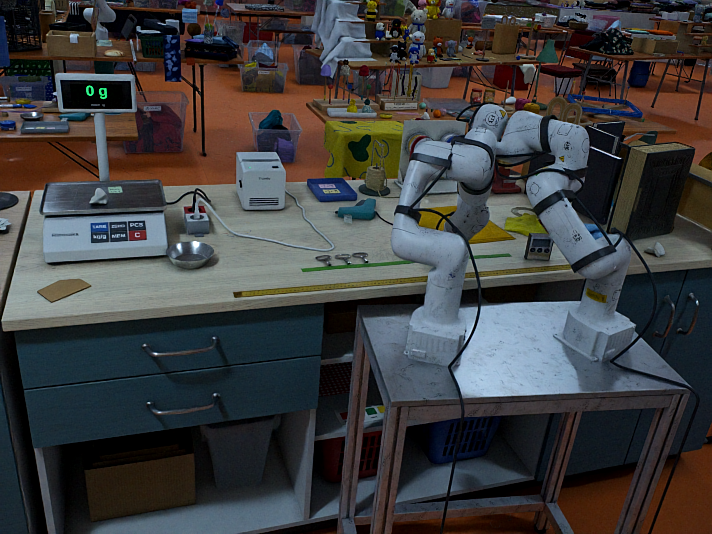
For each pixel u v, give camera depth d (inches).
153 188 75.39
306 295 64.44
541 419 87.04
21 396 69.13
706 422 95.52
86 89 70.81
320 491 84.38
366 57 226.84
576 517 88.98
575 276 74.24
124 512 78.09
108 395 63.40
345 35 222.52
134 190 74.38
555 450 80.95
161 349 63.01
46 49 196.06
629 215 81.13
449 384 56.81
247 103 283.17
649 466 62.81
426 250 56.93
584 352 62.51
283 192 81.82
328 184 92.47
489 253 76.26
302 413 76.49
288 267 69.14
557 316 68.93
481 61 240.01
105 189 73.97
